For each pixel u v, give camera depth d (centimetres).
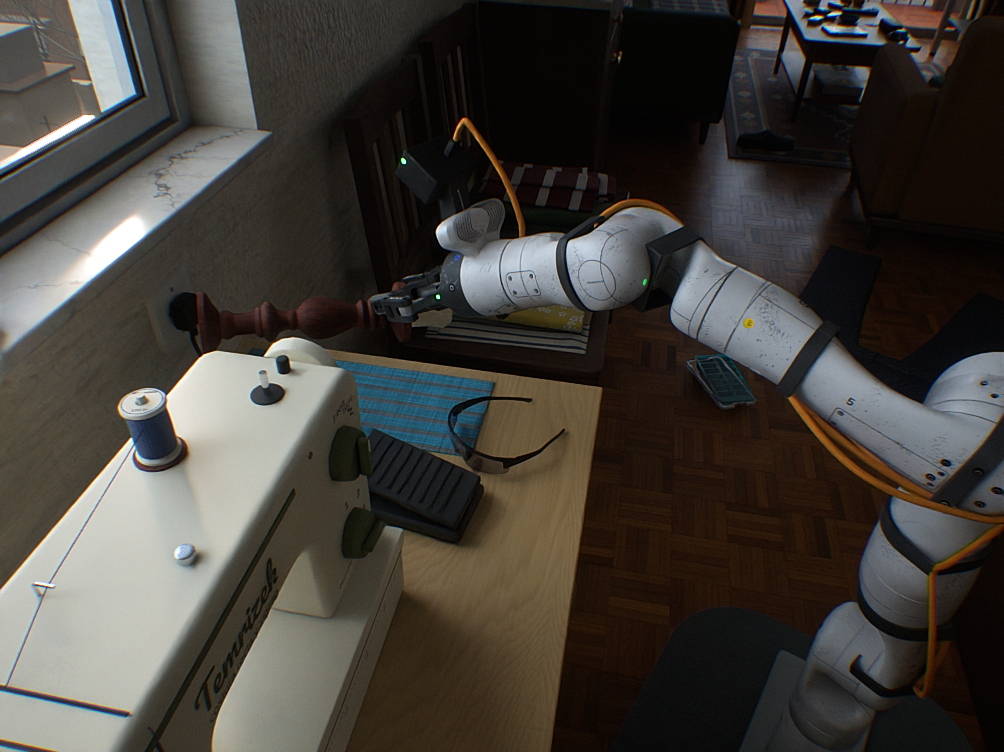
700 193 331.0
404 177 74.3
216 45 105.1
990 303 264.4
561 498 87.1
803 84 390.0
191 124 112.3
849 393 57.2
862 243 298.5
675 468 197.1
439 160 74.0
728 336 61.6
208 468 49.4
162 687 38.0
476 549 81.0
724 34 339.1
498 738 65.1
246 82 107.6
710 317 61.8
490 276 73.9
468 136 249.6
